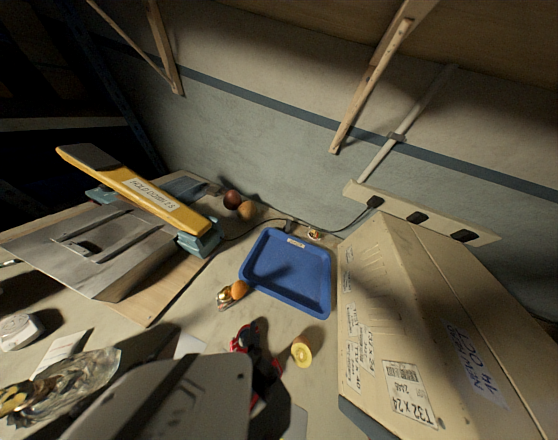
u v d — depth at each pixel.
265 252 0.465
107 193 0.411
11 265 0.304
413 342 0.188
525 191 0.314
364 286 0.313
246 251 0.453
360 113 0.324
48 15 0.453
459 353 0.165
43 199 0.556
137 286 0.316
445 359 0.158
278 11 0.243
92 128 0.799
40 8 0.447
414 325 0.194
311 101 0.342
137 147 0.761
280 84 0.343
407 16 0.128
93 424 0.069
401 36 0.138
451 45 0.191
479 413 0.132
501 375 0.160
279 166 0.502
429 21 0.163
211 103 0.441
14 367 0.220
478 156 0.303
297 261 0.470
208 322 0.307
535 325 0.224
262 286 0.361
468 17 0.144
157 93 0.492
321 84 0.316
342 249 0.504
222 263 0.406
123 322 0.280
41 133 0.777
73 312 0.275
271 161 0.500
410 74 0.264
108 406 0.076
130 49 0.427
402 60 0.257
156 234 0.351
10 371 0.217
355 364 0.259
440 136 0.303
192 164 0.684
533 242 0.374
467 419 0.129
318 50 0.285
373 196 0.392
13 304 0.266
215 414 0.075
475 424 0.126
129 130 0.688
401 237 0.314
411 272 0.241
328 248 0.551
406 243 0.301
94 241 0.308
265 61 0.326
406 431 0.162
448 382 0.147
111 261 0.288
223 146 0.537
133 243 0.322
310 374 0.288
